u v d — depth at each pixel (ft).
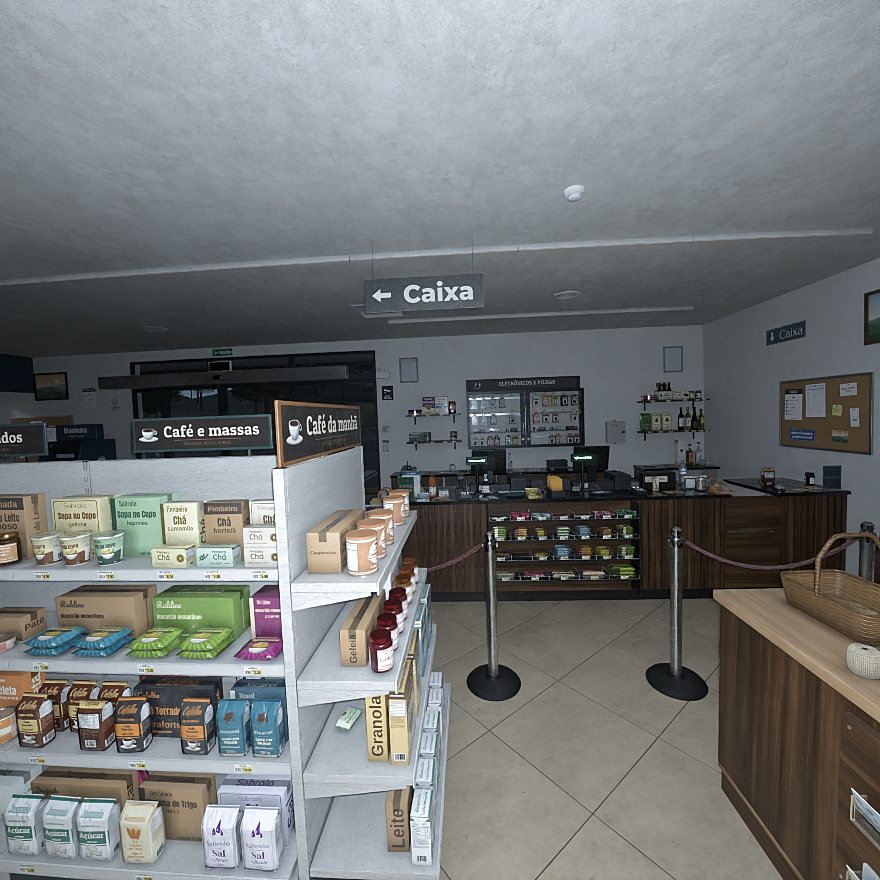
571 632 9.886
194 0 3.277
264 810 4.097
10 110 4.308
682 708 7.207
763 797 4.719
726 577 11.204
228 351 18.685
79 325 13.643
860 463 10.470
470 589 11.653
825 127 5.060
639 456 17.833
